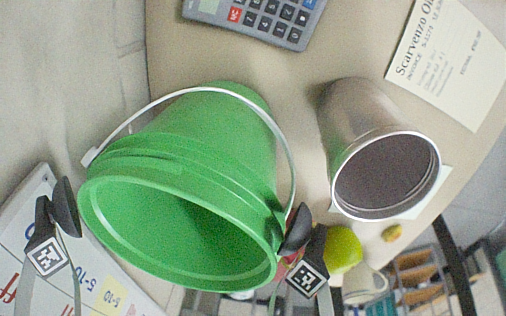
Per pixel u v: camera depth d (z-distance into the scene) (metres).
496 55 0.136
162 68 0.252
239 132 0.170
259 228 0.128
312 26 0.188
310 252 0.111
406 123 0.134
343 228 0.393
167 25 0.212
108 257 0.222
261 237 0.120
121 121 0.235
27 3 0.062
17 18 0.061
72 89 0.143
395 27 0.174
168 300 0.525
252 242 0.218
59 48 0.111
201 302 1.138
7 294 0.073
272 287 2.674
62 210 0.087
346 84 0.212
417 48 0.179
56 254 0.077
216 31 0.215
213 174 0.116
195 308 0.694
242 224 0.112
